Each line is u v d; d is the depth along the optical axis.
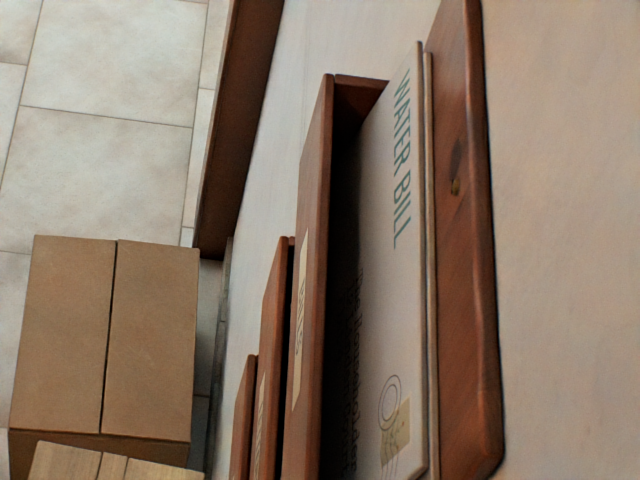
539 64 0.441
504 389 0.432
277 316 0.724
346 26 0.994
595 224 0.363
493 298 0.453
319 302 0.559
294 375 0.587
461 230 0.487
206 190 2.052
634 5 0.354
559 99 0.413
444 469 0.465
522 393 0.411
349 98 0.642
